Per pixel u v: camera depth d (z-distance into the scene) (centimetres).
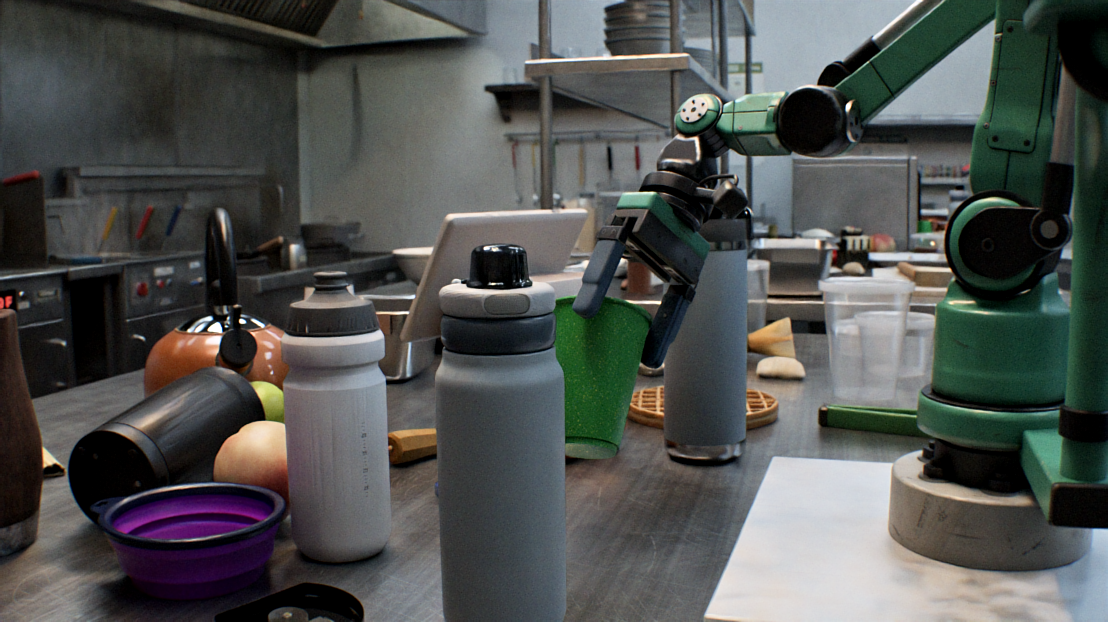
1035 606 52.9
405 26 568.3
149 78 457.1
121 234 429.9
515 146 574.4
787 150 72.8
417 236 598.1
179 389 82.2
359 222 568.4
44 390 294.3
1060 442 55.5
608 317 71.1
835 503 73.6
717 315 89.8
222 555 60.4
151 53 457.4
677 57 183.9
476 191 584.2
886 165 295.9
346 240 548.5
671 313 75.0
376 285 484.3
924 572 59.2
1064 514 47.5
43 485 84.9
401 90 591.3
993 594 55.1
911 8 69.5
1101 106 40.7
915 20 69.6
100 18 420.0
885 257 280.1
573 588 63.6
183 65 482.8
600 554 69.6
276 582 64.4
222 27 497.0
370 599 61.9
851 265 243.0
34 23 379.9
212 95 508.8
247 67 540.0
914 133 509.5
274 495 68.2
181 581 59.9
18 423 67.5
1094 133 43.2
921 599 55.2
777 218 535.6
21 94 375.8
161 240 458.6
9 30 366.3
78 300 337.9
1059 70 58.4
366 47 595.1
